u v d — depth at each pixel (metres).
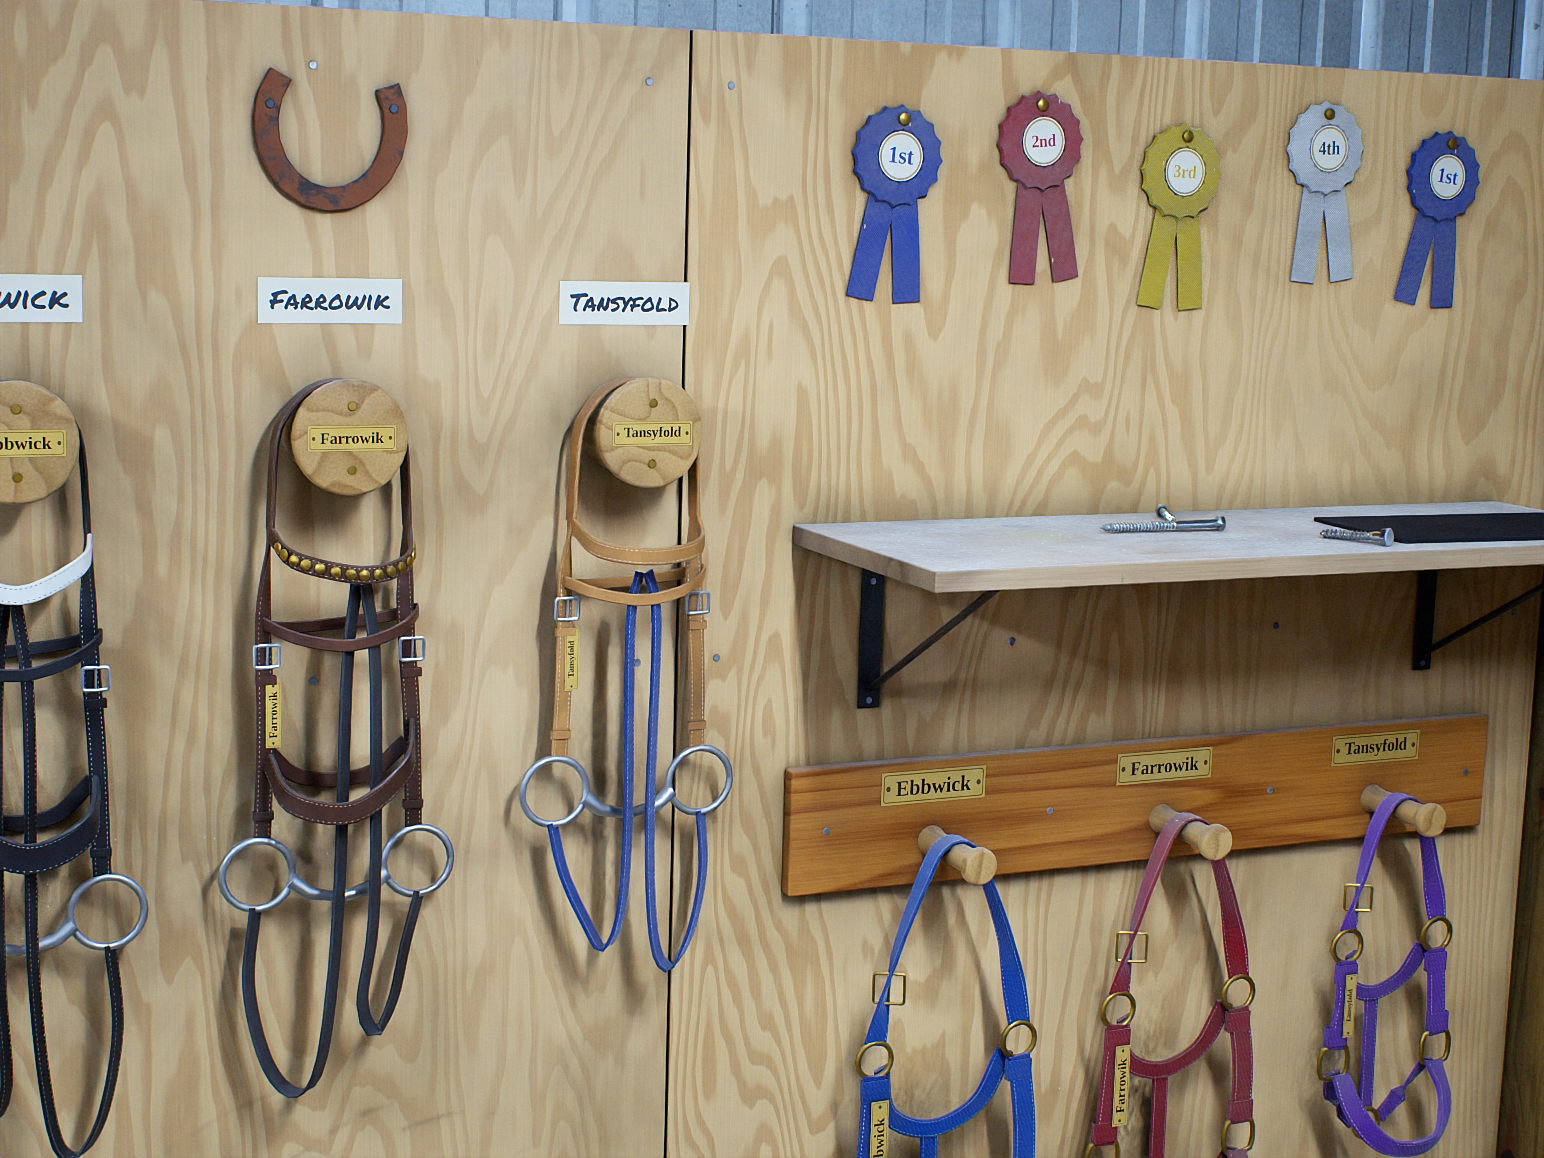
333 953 2.128
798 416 2.307
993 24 2.414
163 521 2.071
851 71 2.273
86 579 2.018
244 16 2.033
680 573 2.258
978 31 2.387
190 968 2.143
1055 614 2.463
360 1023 2.154
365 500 2.142
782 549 2.322
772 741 2.350
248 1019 2.124
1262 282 2.505
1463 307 2.619
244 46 2.037
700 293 2.245
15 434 1.933
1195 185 2.439
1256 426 2.530
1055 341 2.412
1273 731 2.583
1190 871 2.585
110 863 2.066
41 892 2.077
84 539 2.018
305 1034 2.197
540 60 2.146
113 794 2.090
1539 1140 2.781
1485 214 2.612
